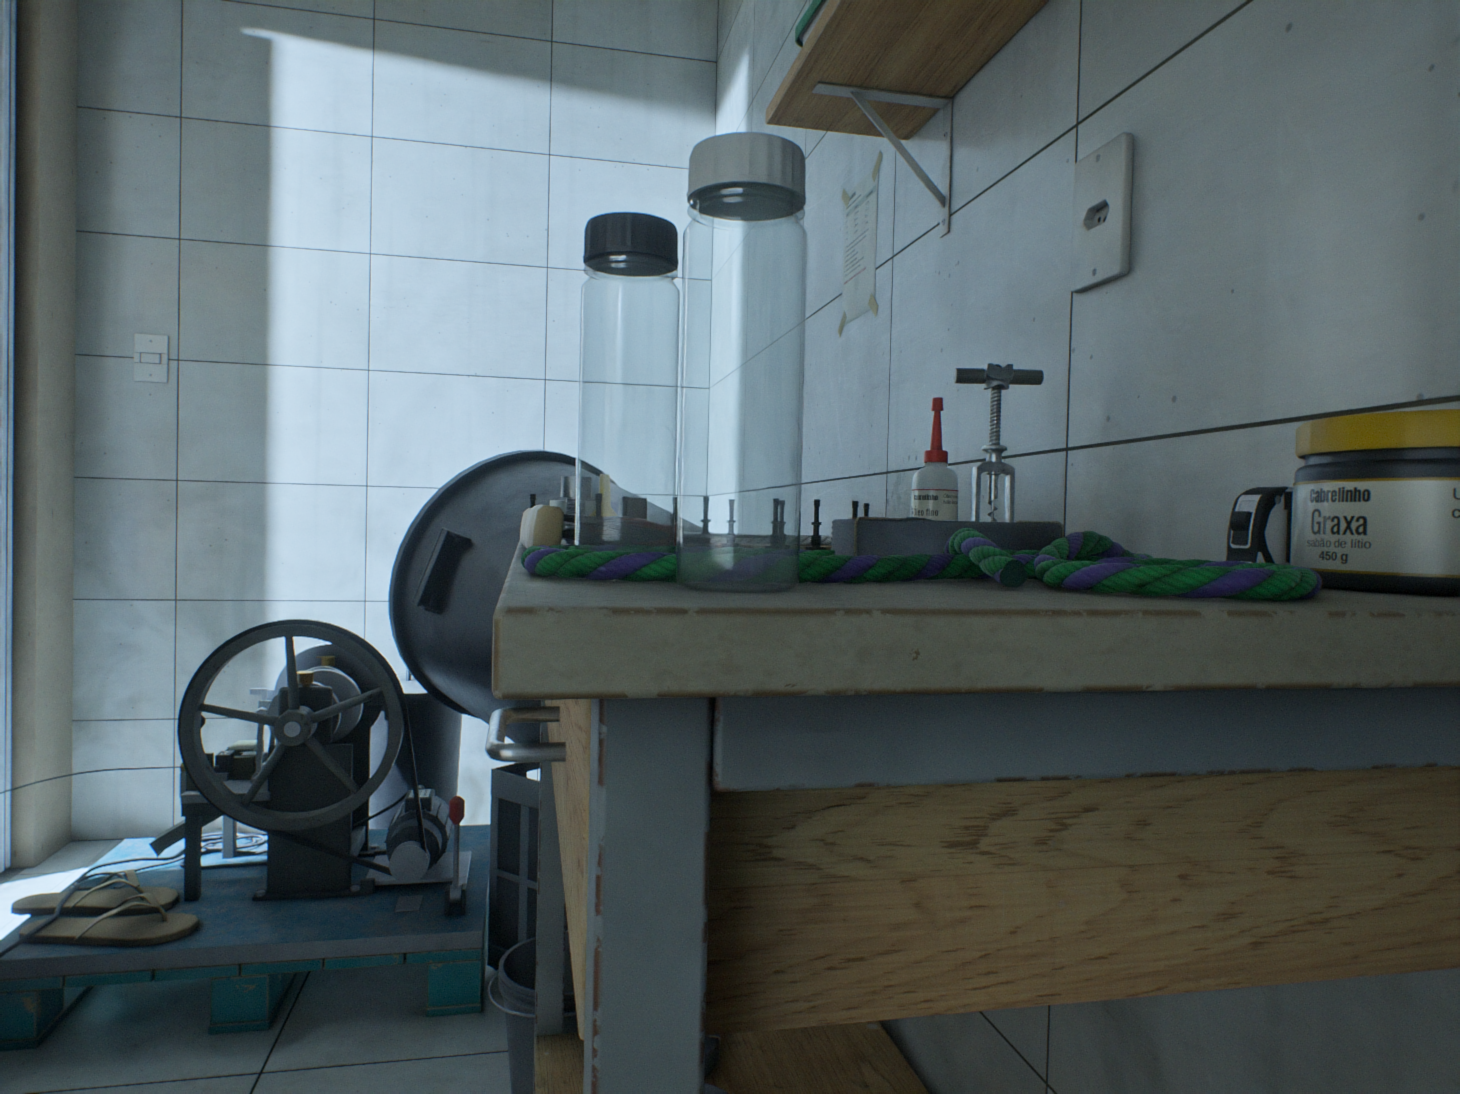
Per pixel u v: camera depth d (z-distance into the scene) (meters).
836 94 1.125
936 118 1.182
